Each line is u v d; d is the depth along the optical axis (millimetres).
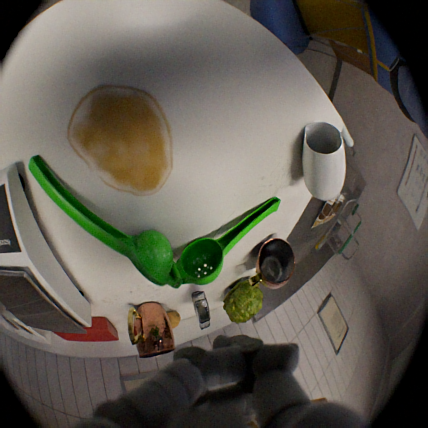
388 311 482
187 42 78
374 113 602
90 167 105
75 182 104
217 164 159
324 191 168
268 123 148
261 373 65
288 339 500
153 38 68
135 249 137
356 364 341
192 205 180
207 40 81
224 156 156
